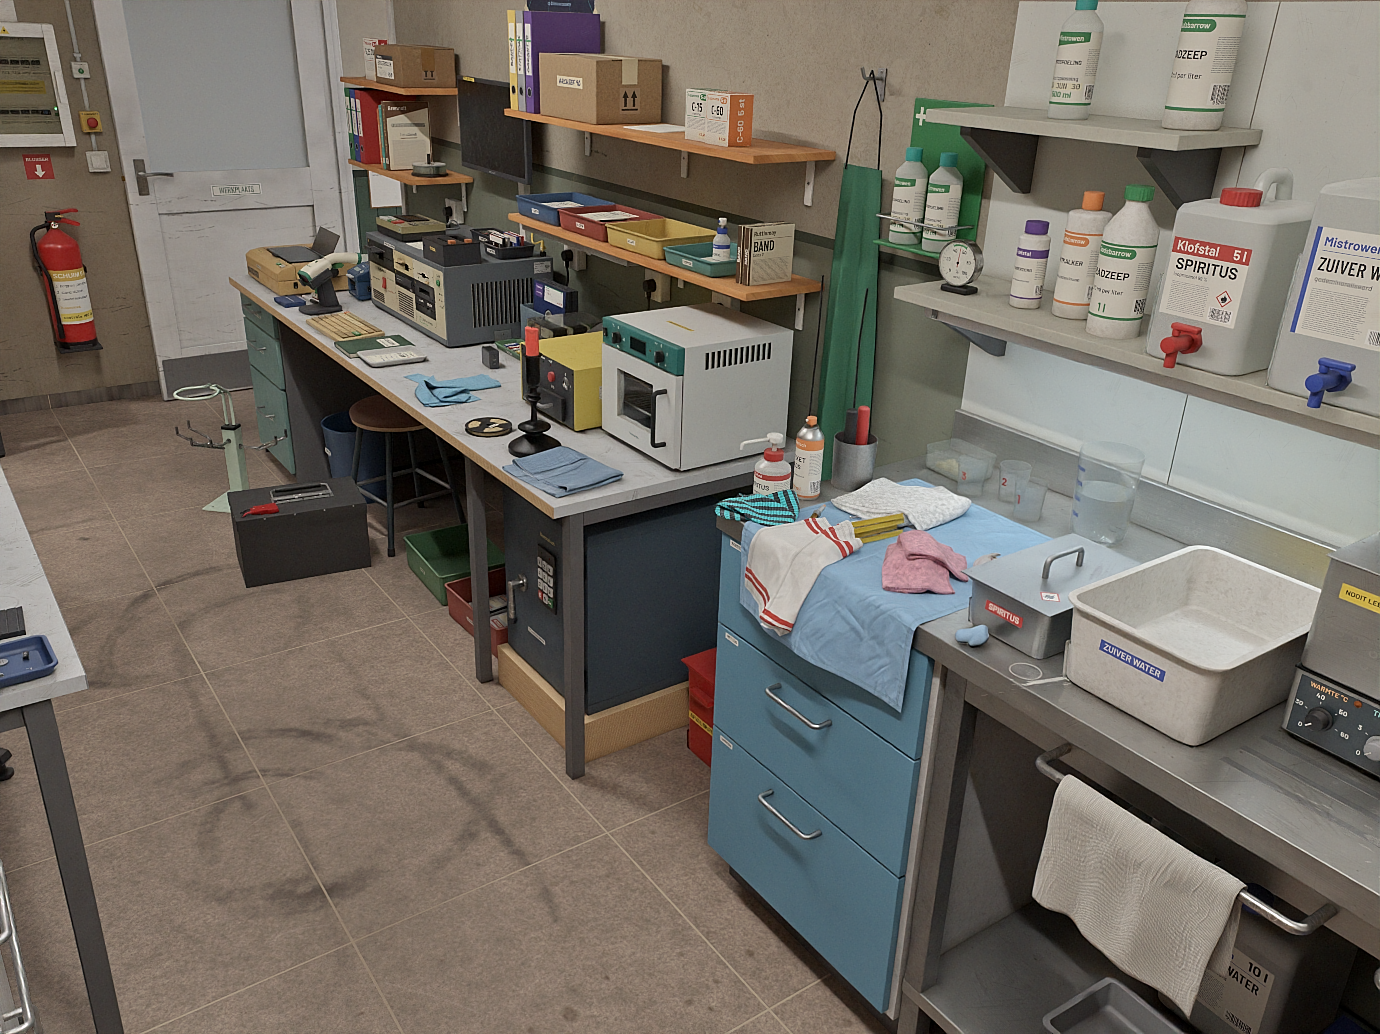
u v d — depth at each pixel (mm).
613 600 2751
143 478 4447
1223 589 1705
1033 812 2071
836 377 2684
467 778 2786
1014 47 2134
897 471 2319
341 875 2468
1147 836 1406
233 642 3341
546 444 2742
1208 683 1412
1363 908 1246
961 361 2401
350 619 3485
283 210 5317
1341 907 1299
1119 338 1853
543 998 2180
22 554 2158
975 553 1967
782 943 2327
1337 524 1827
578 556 2554
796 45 2615
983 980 2000
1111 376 2107
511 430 2901
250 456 4697
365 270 4086
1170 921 1403
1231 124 1833
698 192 3041
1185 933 1390
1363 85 1669
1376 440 1536
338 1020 2123
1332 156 1721
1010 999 1965
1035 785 2040
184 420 5066
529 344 2657
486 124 3780
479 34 3877
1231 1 1677
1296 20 1725
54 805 1845
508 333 3669
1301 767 1431
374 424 3757
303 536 3667
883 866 1937
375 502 4303
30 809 2644
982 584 1680
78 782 2736
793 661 2025
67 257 4835
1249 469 1926
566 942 2310
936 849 1851
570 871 2499
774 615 1933
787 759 2106
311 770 2800
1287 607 1631
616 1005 2170
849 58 2487
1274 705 1555
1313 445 1831
